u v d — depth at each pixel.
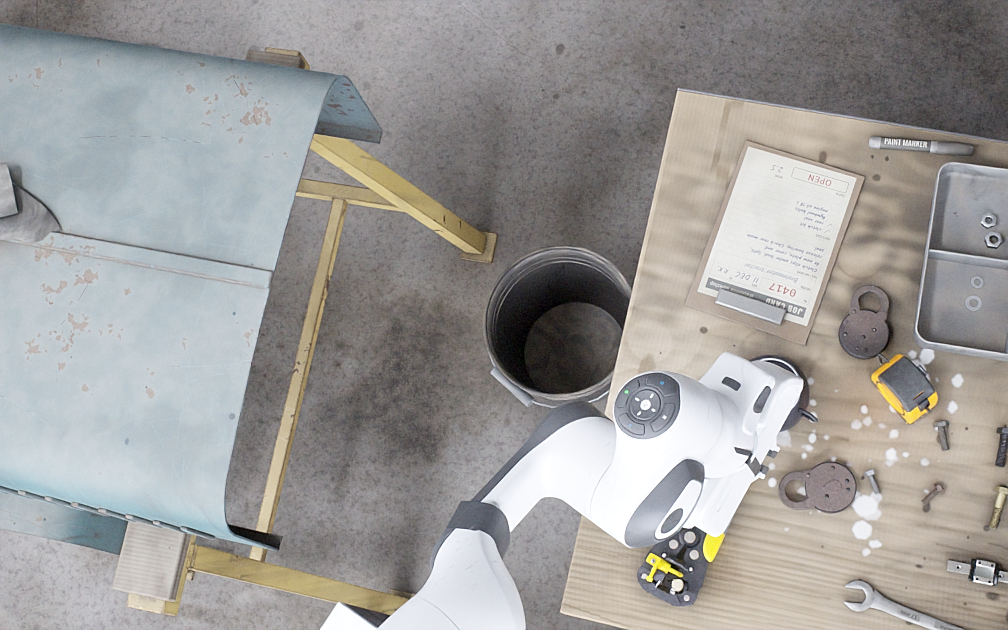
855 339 1.969
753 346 2.002
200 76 2.090
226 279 1.981
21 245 2.045
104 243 2.021
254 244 1.991
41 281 2.028
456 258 3.000
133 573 2.221
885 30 2.970
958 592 1.886
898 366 1.902
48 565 2.983
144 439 1.968
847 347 1.969
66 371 2.000
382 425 2.942
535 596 2.815
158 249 2.011
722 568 1.940
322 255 2.794
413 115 3.090
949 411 1.941
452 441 2.912
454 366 2.947
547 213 2.992
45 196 2.058
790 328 1.996
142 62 2.113
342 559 2.891
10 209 2.045
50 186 2.062
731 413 1.591
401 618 1.424
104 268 2.017
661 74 3.024
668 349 2.020
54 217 2.048
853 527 1.925
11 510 2.721
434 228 2.866
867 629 1.893
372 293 3.011
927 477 1.926
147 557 2.224
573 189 2.995
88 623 2.941
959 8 2.957
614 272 2.686
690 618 1.931
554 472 1.585
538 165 3.020
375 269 3.022
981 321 1.958
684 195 2.068
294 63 2.380
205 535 2.113
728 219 2.045
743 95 2.985
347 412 2.960
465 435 2.910
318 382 2.984
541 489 1.599
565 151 3.017
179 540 2.222
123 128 2.074
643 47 3.044
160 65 2.108
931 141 2.017
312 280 3.038
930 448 1.934
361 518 2.904
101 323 2.002
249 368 1.954
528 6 3.107
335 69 3.143
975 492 1.912
